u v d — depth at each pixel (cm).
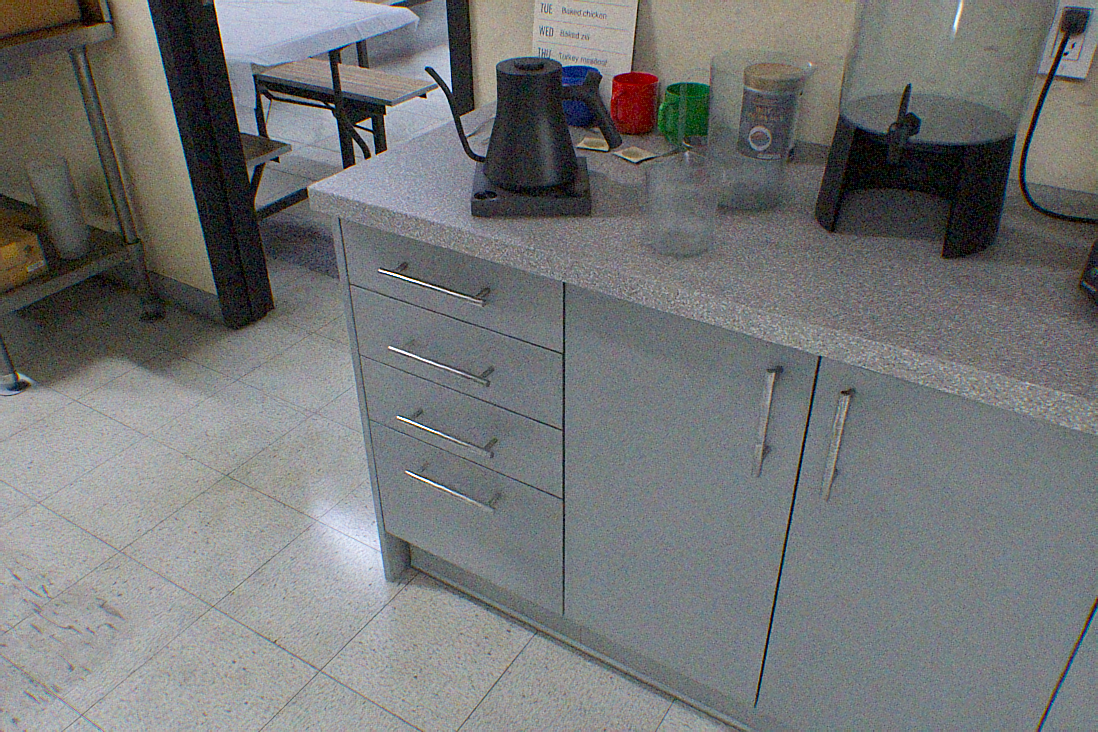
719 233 127.2
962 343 102.5
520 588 170.0
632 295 118.4
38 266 257.2
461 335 145.7
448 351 149.2
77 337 280.1
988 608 116.4
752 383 119.7
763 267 118.4
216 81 249.1
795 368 115.0
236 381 259.2
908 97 106.3
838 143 123.5
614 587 155.0
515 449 151.8
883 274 116.5
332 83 352.8
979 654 120.6
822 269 117.8
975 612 117.8
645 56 167.0
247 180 269.6
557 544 157.8
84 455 231.6
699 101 151.4
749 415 122.4
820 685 139.4
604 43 167.6
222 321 286.0
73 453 232.4
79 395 254.0
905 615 124.2
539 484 152.8
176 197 268.1
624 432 136.4
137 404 250.1
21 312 293.3
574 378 136.7
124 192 267.3
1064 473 102.5
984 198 117.4
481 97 191.4
